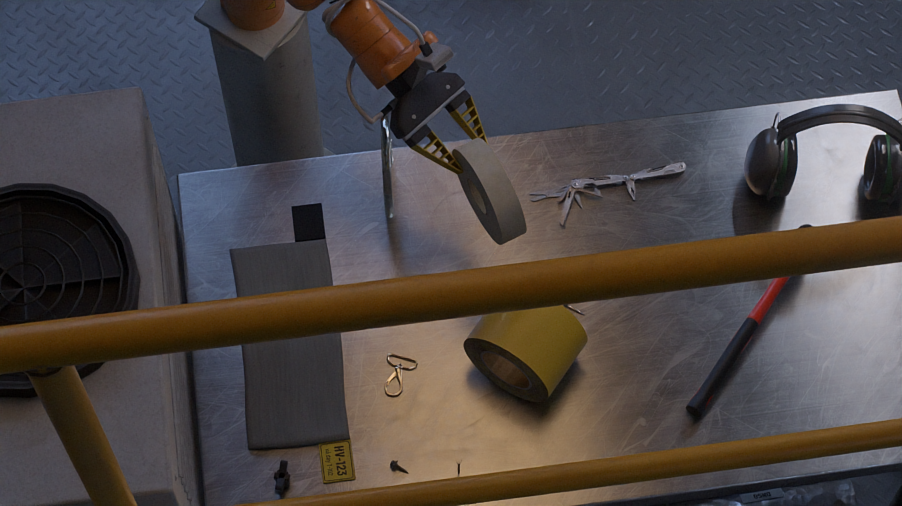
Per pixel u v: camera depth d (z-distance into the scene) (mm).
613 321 2811
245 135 3302
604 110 3897
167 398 2511
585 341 2714
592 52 3959
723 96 3908
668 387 2763
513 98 3912
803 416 2740
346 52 3966
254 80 3123
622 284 1751
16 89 3937
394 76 2541
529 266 1753
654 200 2899
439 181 2918
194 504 2638
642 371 2775
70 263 2556
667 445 2724
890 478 3538
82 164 2641
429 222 2887
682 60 3948
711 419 2741
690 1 4012
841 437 2240
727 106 3898
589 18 3996
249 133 3287
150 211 2611
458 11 4007
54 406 1820
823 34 3972
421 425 2743
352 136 3877
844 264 1766
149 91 3931
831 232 1764
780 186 2840
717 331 2801
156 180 2723
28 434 2465
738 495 3210
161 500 2452
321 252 2857
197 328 1730
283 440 2726
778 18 3991
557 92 3917
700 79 3927
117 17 4012
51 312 2539
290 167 2932
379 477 2708
